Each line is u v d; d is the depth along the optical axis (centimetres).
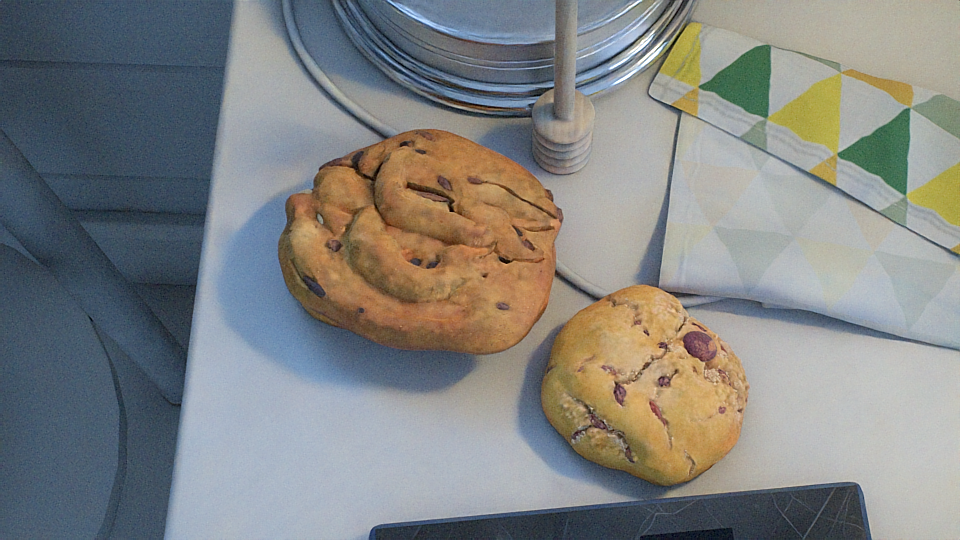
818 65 56.2
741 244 53.6
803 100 55.9
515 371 53.4
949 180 55.0
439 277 50.7
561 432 51.5
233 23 58.9
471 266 51.0
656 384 50.4
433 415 52.9
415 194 52.3
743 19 58.2
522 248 51.4
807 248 53.6
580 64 55.9
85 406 82.2
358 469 52.3
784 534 50.0
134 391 114.2
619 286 54.4
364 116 56.8
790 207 54.9
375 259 51.1
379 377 53.4
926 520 51.0
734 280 52.9
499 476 52.0
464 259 51.0
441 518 51.5
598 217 55.4
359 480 52.1
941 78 57.0
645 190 55.7
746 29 58.0
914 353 53.1
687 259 53.4
